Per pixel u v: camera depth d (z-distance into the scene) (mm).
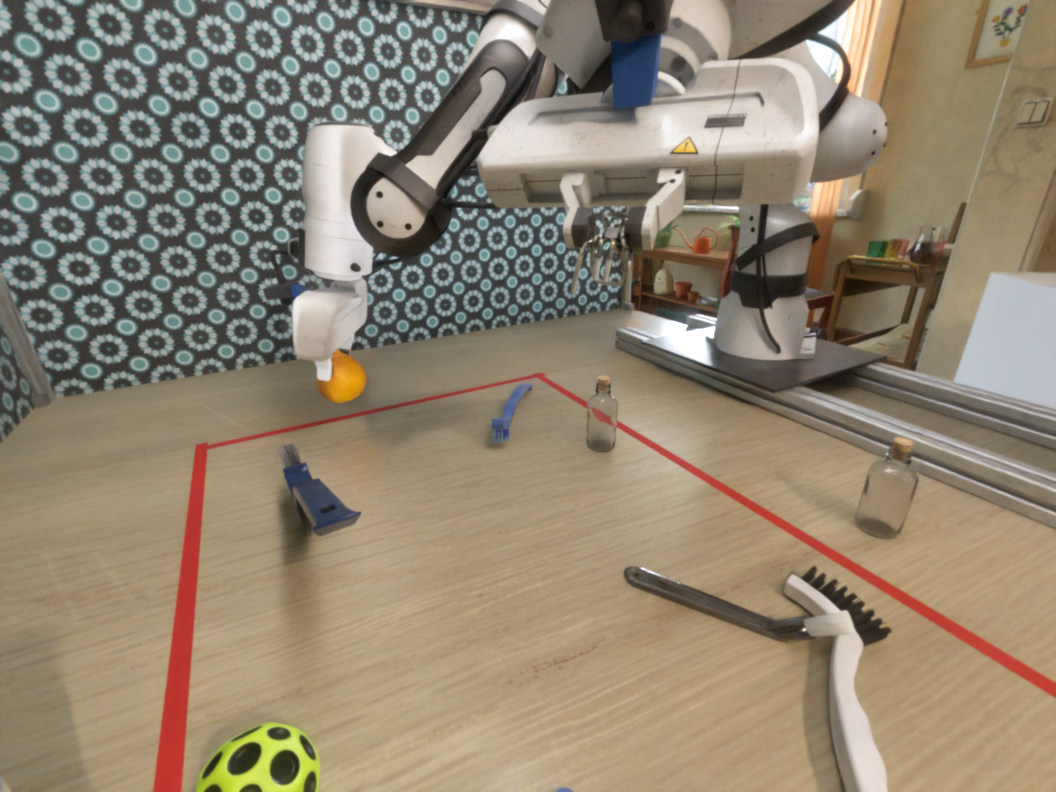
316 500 384
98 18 743
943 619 394
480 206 551
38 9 712
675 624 396
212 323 946
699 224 4275
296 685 354
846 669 339
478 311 1202
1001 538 481
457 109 510
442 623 402
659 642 380
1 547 501
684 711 330
